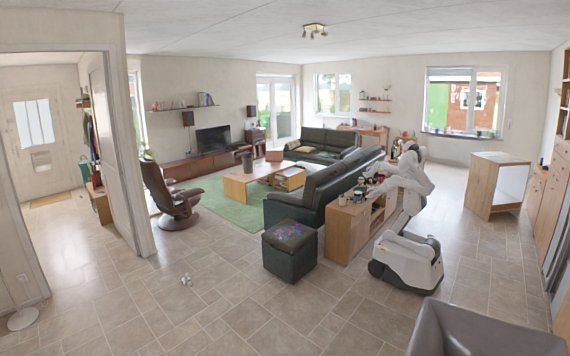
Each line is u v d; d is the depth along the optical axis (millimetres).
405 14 2610
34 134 4118
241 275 2407
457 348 941
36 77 4005
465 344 925
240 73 6383
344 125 7113
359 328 1733
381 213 3139
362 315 1851
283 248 2196
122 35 2226
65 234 3046
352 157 3217
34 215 3539
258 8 2451
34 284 1835
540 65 3972
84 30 1969
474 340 912
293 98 8371
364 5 2376
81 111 4718
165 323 1806
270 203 2985
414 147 1994
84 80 4032
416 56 5703
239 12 2549
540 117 4140
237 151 6331
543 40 3106
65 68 4371
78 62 4392
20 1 1473
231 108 6322
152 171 2879
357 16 2772
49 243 2800
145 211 2631
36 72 3992
